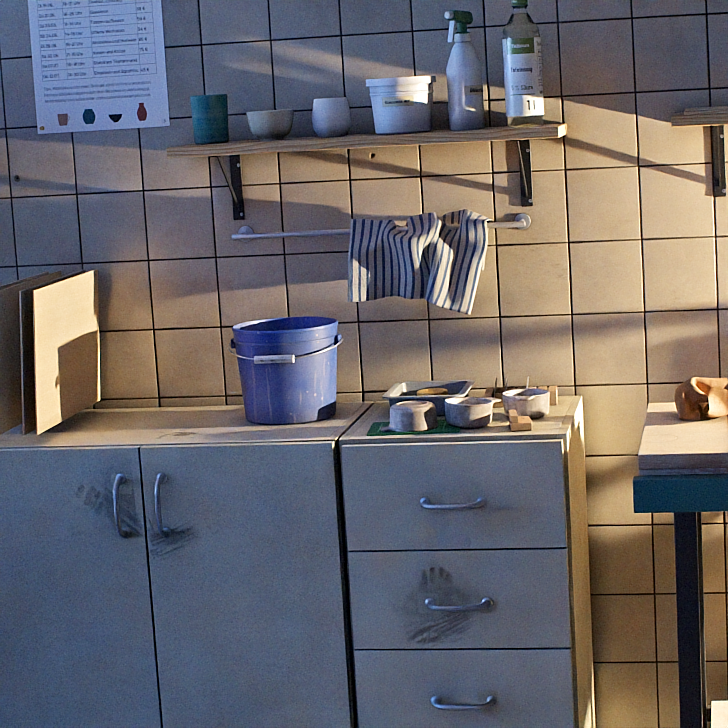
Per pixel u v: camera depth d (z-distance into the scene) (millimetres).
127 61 4077
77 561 3788
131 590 3777
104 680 3818
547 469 3591
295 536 3699
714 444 3405
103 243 4151
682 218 3923
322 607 3712
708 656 4056
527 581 3632
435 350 4058
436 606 3630
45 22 4095
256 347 3838
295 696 3751
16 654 3843
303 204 4059
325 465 3666
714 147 3885
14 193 4168
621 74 3899
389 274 3973
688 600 3352
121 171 4118
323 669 3732
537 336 4014
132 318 4165
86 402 4081
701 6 3850
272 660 3748
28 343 3798
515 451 3597
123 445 3754
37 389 3777
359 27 3979
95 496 3759
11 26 4111
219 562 3735
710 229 3916
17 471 3781
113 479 3747
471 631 3667
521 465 3599
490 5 3925
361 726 3736
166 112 4079
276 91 4031
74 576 3794
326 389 3883
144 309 4157
